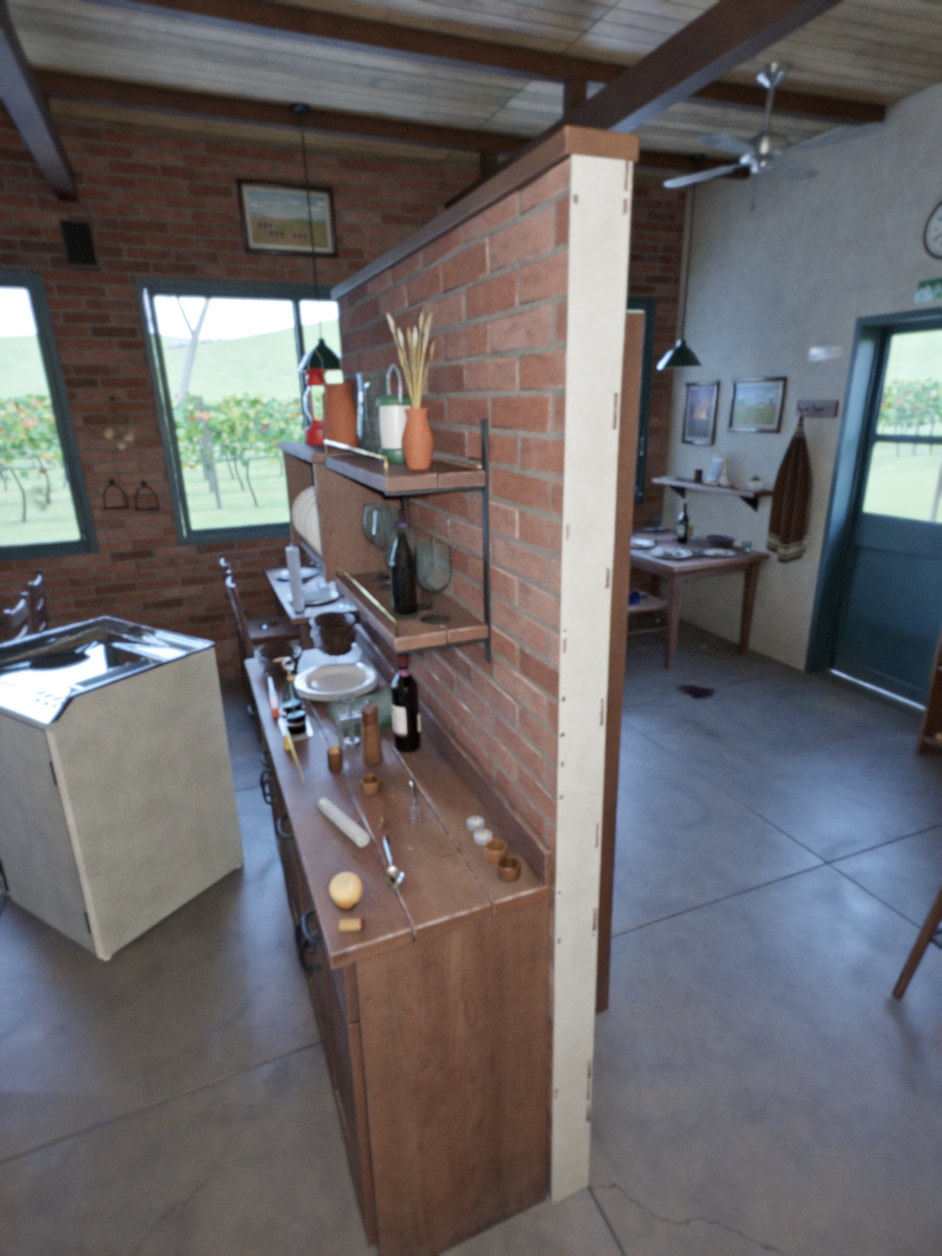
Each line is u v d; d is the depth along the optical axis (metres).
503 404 1.308
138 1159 1.803
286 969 2.364
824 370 4.273
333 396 1.991
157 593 4.516
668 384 5.534
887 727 3.942
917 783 3.387
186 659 2.501
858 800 3.255
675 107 3.644
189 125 3.746
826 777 3.450
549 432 1.168
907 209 3.706
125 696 2.323
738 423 4.950
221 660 4.799
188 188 3.974
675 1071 1.988
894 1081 1.958
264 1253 1.603
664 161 4.340
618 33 2.890
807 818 3.126
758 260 4.621
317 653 2.684
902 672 4.269
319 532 1.966
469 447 1.490
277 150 4.086
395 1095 1.401
